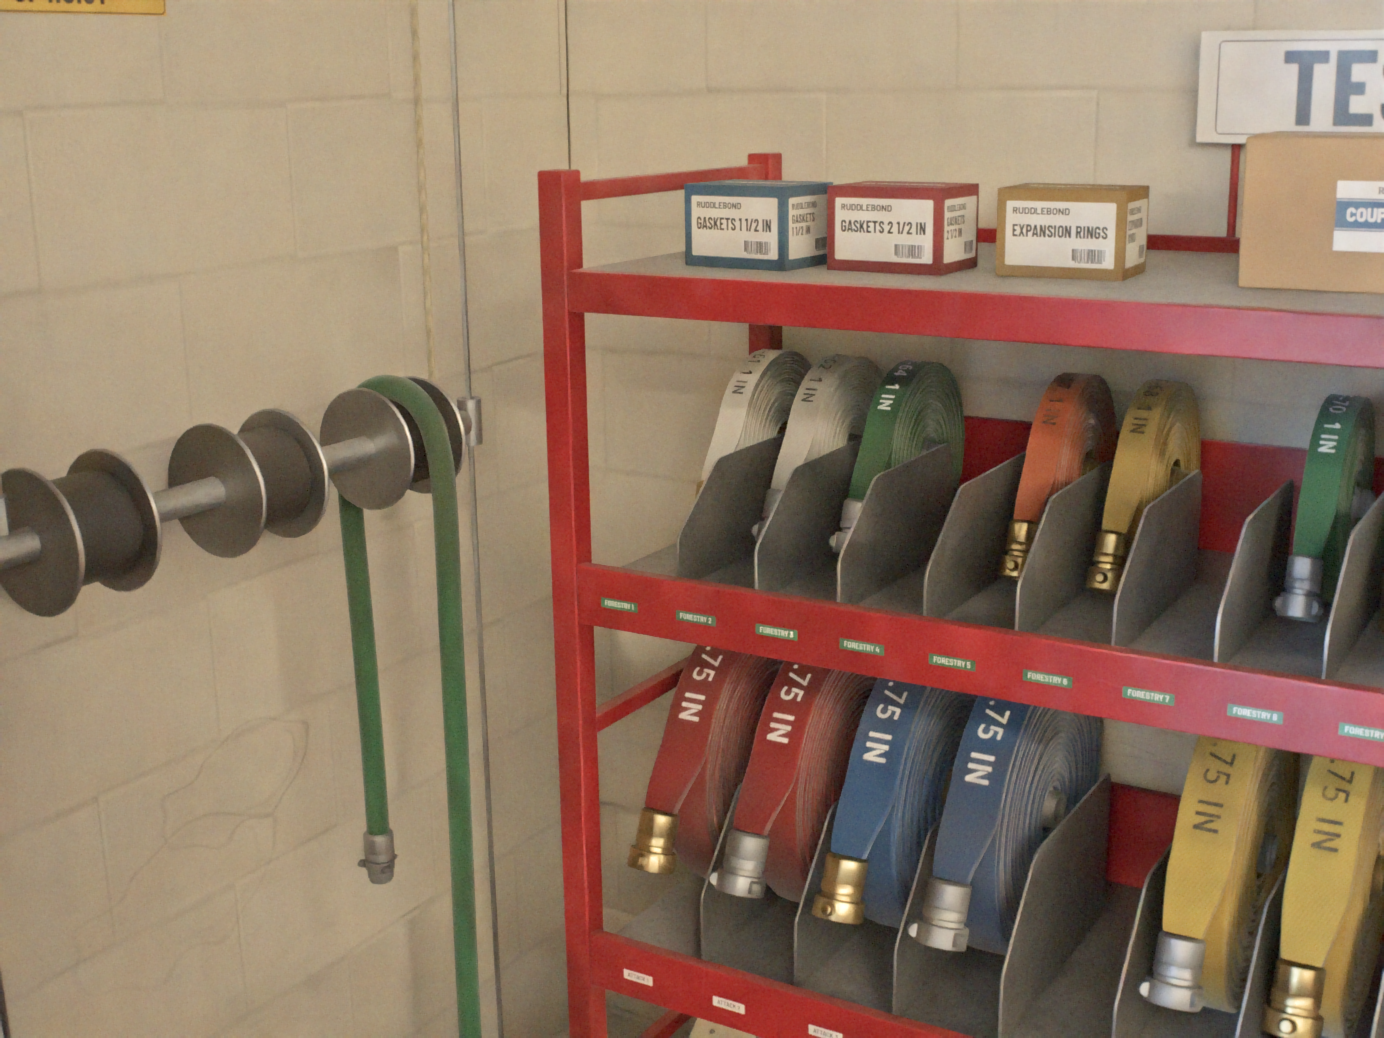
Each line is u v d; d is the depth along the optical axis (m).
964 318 1.774
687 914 2.361
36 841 1.936
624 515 2.784
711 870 2.213
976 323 1.768
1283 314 1.601
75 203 1.878
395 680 2.466
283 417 1.850
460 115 2.438
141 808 2.070
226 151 2.062
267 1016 2.311
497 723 2.698
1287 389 2.178
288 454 1.823
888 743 2.132
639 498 2.760
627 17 2.569
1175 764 2.377
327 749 2.355
